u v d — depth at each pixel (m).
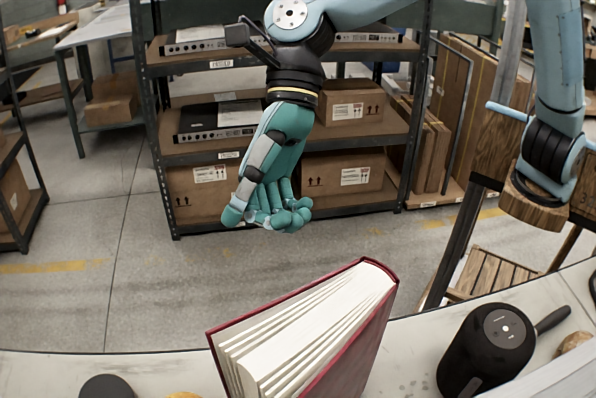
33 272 1.689
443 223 2.070
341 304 0.301
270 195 0.477
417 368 0.466
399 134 1.838
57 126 3.061
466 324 0.388
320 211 2.021
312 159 1.951
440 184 2.264
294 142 0.459
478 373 0.355
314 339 0.274
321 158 1.956
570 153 0.596
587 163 0.706
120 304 1.594
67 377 0.425
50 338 1.389
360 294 0.309
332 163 1.983
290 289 1.713
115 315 1.542
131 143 2.759
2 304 1.488
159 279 1.731
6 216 1.620
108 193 2.259
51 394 0.397
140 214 2.106
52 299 1.568
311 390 0.239
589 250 1.841
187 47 1.479
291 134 0.440
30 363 0.429
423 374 0.458
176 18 1.966
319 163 1.971
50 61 4.953
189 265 1.813
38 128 3.056
